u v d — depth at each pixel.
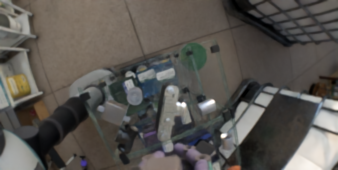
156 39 1.343
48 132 0.390
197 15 1.382
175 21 1.351
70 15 1.157
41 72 1.172
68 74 1.233
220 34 1.456
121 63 1.315
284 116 0.874
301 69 1.807
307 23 0.950
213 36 1.444
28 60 1.122
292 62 1.736
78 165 1.368
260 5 1.082
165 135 0.308
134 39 1.306
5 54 1.038
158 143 0.483
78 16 1.175
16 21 0.849
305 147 0.620
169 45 1.374
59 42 1.174
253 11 1.229
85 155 1.369
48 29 1.130
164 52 1.375
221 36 1.461
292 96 0.902
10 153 0.169
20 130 0.289
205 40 1.434
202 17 1.394
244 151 0.984
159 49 1.362
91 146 1.369
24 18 0.927
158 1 1.293
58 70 1.208
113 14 1.236
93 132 1.354
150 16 1.301
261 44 1.576
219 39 1.462
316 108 0.667
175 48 1.389
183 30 1.378
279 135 0.821
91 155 1.382
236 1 1.256
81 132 1.330
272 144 0.826
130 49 1.312
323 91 1.768
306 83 1.887
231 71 1.541
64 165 1.108
